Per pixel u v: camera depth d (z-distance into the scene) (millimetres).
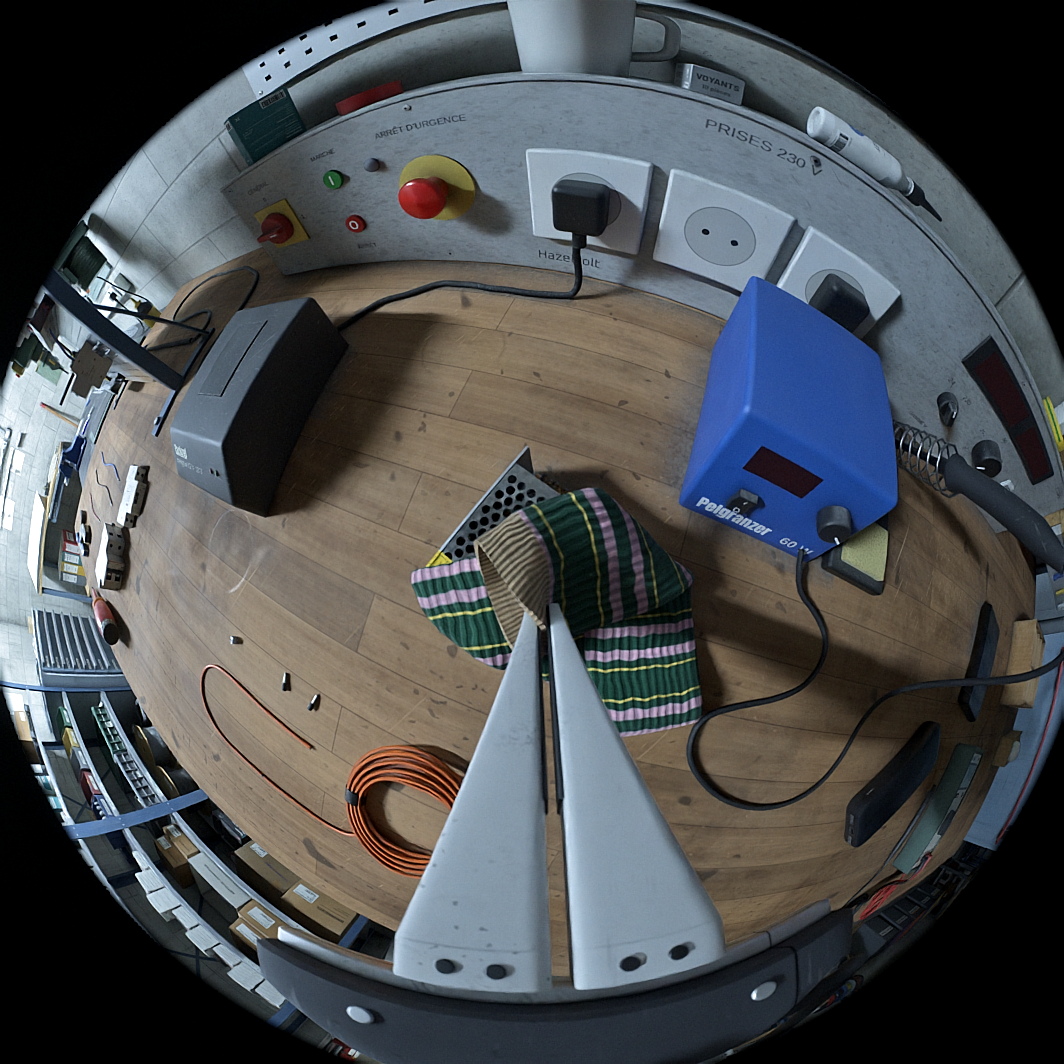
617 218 168
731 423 139
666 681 173
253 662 201
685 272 201
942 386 126
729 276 179
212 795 175
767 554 195
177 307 360
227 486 176
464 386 229
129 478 238
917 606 174
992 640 124
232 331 185
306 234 219
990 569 161
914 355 130
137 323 564
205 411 168
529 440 218
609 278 237
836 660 177
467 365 233
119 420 307
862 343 131
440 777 171
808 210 95
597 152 121
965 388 102
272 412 194
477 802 68
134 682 202
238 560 217
